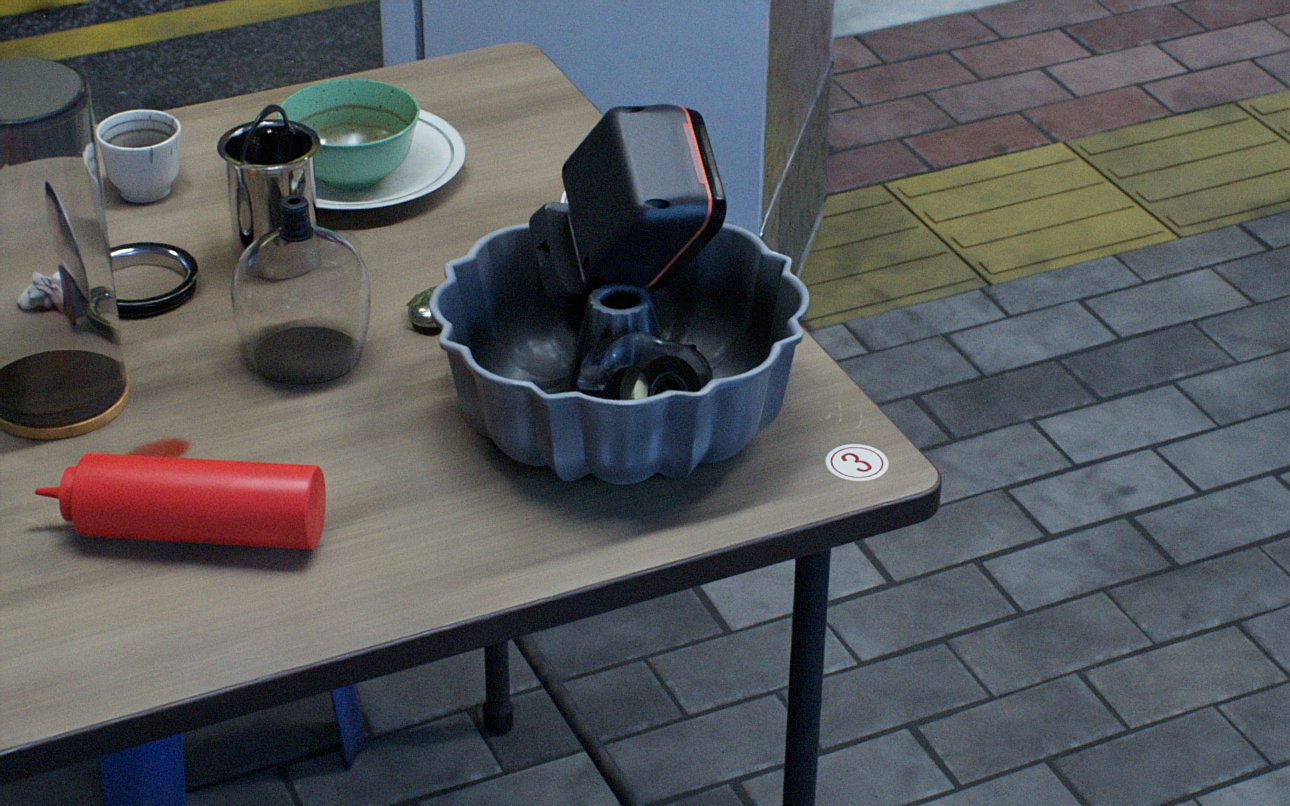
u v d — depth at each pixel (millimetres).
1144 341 3317
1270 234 3543
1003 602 2877
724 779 2638
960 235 3528
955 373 3250
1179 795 2625
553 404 1700
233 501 1681
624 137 1774
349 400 1863
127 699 1593
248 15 4058
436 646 1657
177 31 4009
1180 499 3042
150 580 1690
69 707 1586
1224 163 3708
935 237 3530
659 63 2929
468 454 1809
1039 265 3472
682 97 2946
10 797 2604
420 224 2068
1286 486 3065
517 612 1672
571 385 1828
